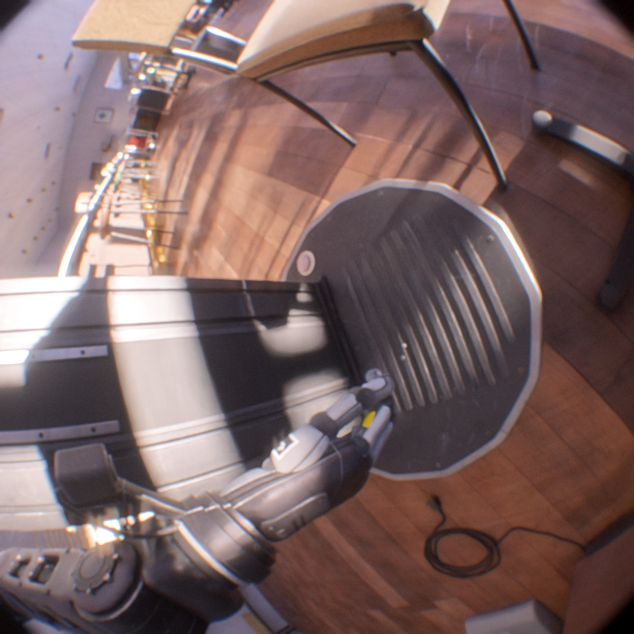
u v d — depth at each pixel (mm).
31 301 156
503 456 427
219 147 1459
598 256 277
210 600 60
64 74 1779
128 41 176
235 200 1247
